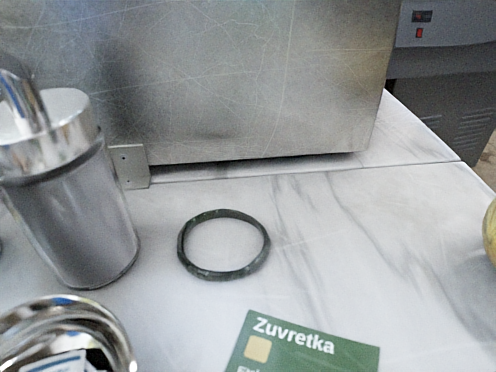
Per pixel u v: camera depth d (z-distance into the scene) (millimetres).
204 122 284
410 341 183
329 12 235
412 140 370
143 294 212
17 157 139
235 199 288
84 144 162
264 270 227
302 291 213
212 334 190
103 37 227
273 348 182
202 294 212
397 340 184
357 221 265
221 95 270
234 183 307
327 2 230
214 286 217
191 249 243
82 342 171
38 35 219
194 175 318
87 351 169
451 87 1257
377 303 205
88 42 228
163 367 174
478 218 265
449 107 1329
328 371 170
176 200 288
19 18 212
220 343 186
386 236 252
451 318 193
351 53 258
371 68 269
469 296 205
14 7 208
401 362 173
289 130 300
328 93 280
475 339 182
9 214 272
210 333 191
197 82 260
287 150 315
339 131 307
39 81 241
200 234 255
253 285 217
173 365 175
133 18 222
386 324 193
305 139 309
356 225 262
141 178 309
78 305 166
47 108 160
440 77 1204
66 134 149
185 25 230
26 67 150
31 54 227
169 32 232
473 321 191
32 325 165
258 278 222
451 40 956
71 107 159
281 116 289
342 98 285
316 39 248
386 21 243
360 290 213
